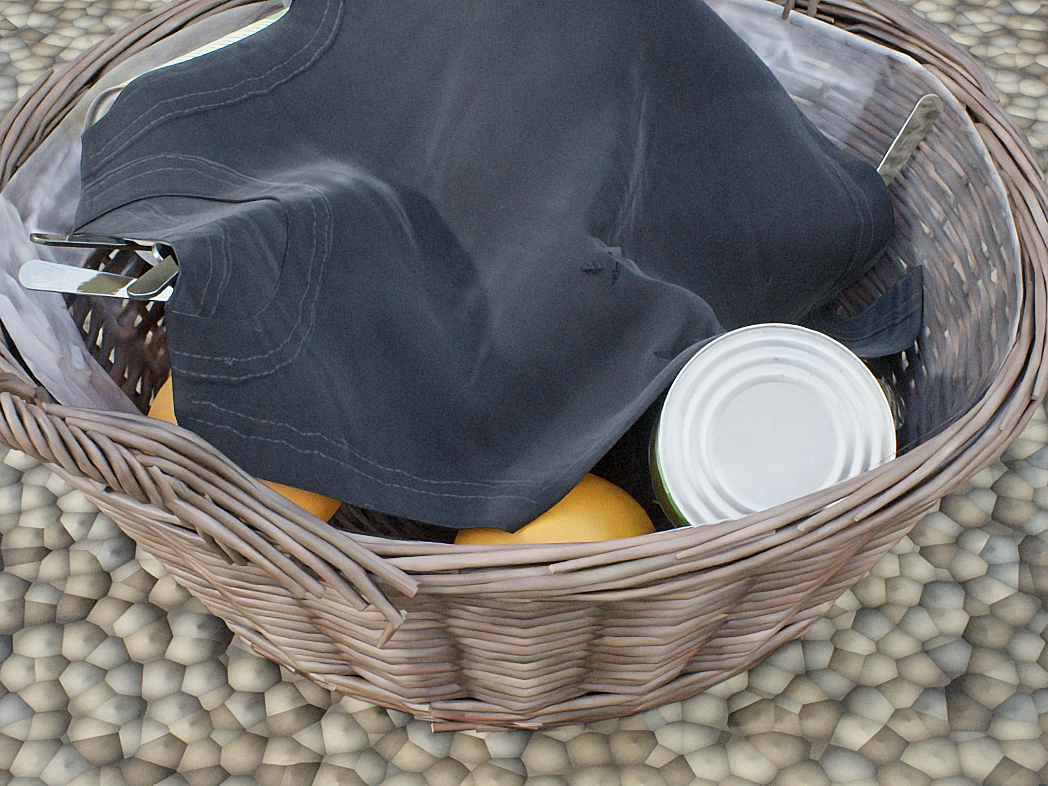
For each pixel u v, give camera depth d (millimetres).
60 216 710
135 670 677
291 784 636
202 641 688
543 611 545
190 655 682
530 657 582
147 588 709
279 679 673
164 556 612
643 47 702
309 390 617
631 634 573
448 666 603
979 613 696
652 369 632
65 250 703
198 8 781
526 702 621
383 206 679
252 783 636
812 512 548
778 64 796
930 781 635
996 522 735
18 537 731
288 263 633
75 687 670
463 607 545
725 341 610
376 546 528
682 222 709
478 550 527
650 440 705
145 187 668
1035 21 1054
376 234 670
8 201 681
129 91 692
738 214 710
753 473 606
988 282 683
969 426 567
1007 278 666
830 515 538
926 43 748
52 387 626
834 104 789
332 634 595
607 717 651
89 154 690
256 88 706
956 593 705
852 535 542
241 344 595
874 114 776
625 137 674
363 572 523
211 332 585
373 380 650
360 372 649
